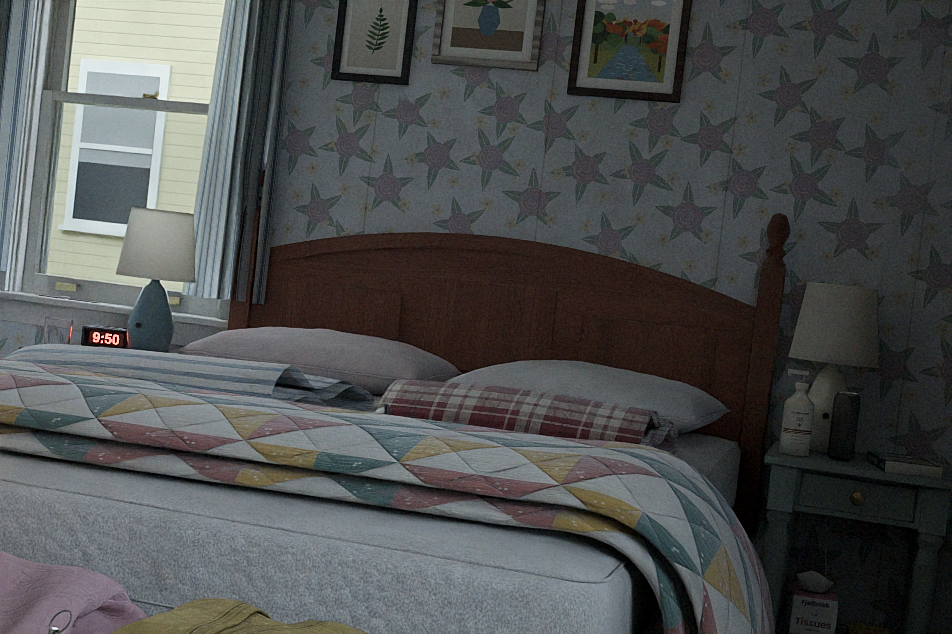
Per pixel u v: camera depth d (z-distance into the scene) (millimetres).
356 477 2016
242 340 3575
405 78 4030
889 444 3676
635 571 1946
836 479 3344
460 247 3929
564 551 1874
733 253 3788
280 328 3710
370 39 4070
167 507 1930
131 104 4354
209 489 2016
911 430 3660
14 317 4397
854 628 3493
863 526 3694
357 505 2019
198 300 4291
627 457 2049
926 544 3273
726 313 3728
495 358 3900
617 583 1823
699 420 3265
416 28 4039
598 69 3882
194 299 4295
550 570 1790
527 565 1800
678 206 3829
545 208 3934
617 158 3876
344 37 4093
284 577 1866
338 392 3110
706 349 3736
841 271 3709
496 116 3973
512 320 3886
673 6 3824
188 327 4227
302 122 4139
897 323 3669
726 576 1925
